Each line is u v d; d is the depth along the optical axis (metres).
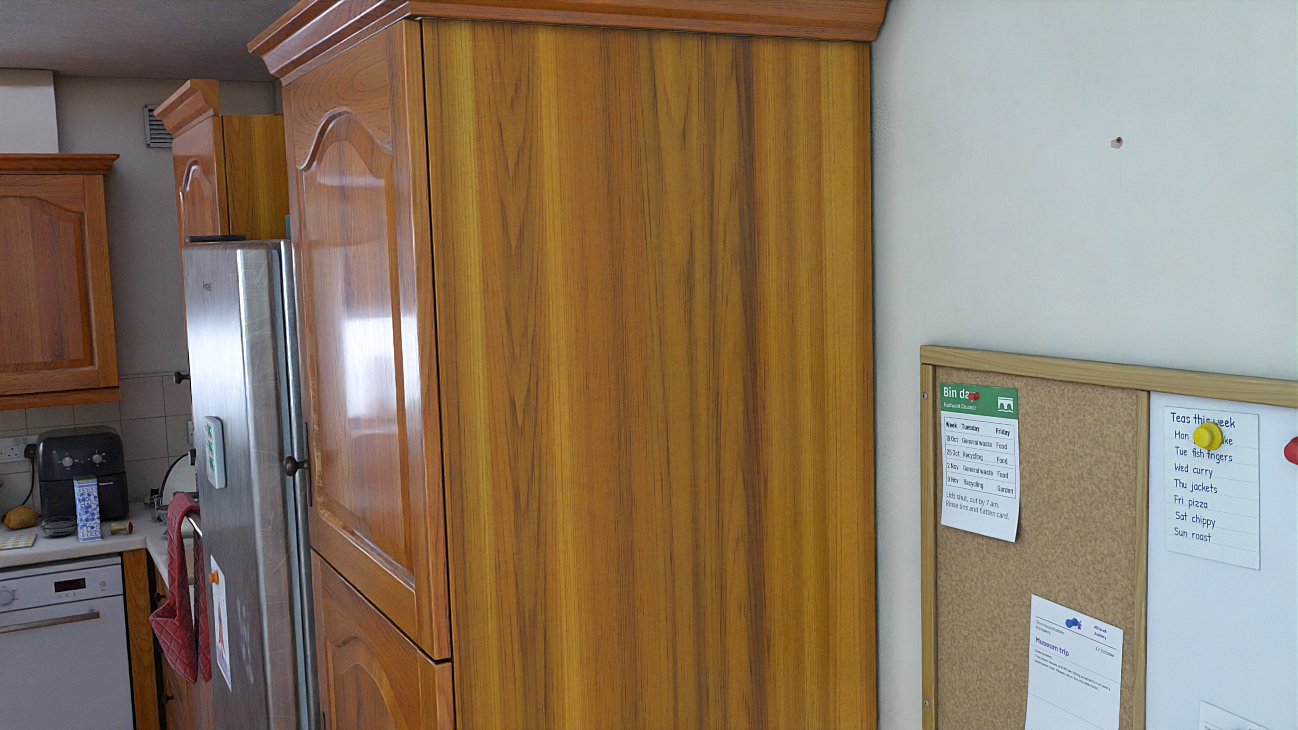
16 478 4.358
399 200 1.307
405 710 1.444
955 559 1.456
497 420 1.334
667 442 1.436
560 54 1.334
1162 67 1.161
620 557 1.419
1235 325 1.113
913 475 1.528
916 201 1.483
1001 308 1.371
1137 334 1.210
